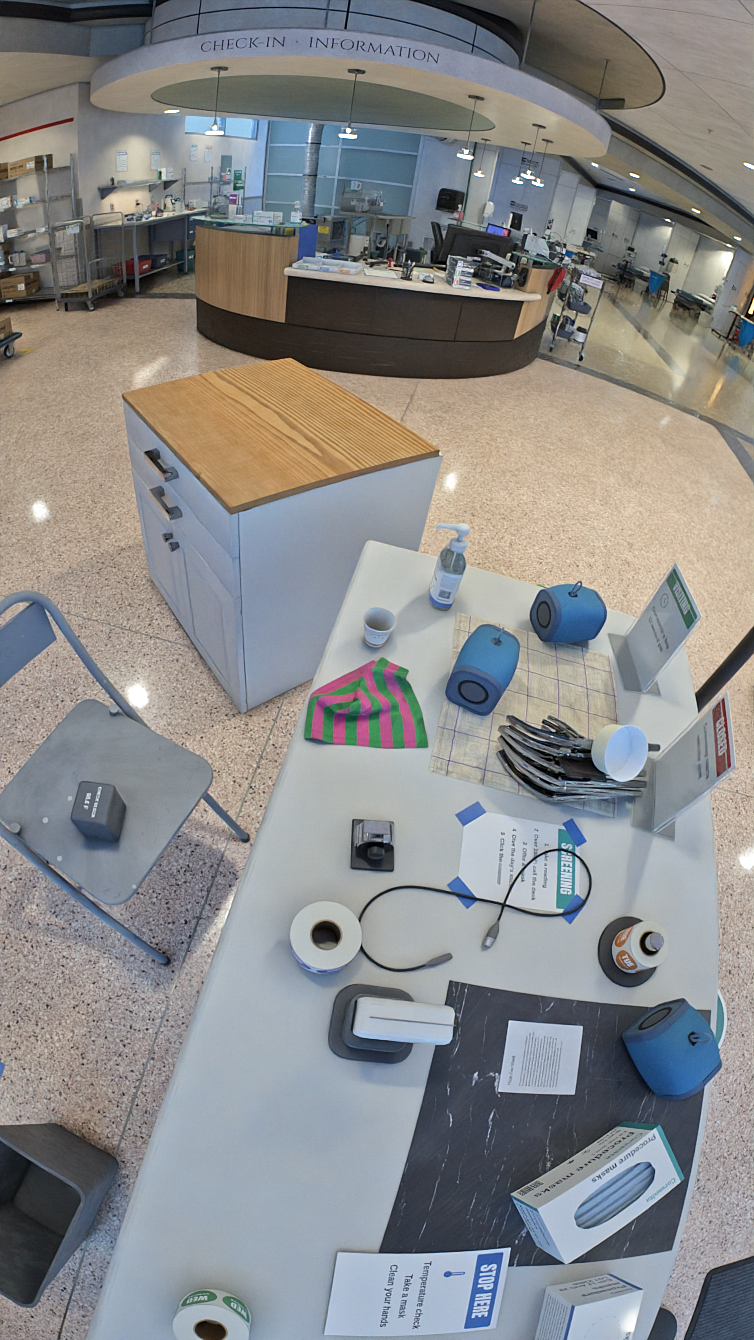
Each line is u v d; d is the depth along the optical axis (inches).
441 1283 14.27
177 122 169.43
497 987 24.60
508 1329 12.12
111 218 173.70
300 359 137.22
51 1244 25.59
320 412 55.57
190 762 43.03
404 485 54.13
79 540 84.58
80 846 37.43
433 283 117.88
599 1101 20.58
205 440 49.63
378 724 33.73
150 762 42.57
